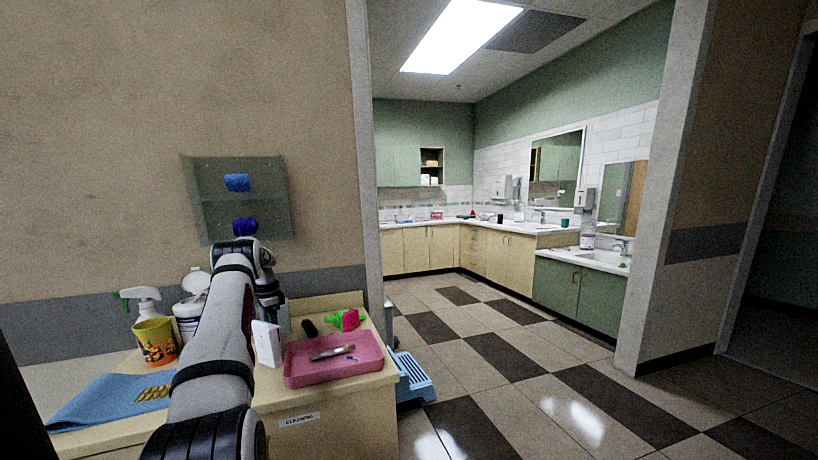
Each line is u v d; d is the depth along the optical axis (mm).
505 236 3122
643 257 1642
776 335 2192
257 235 958
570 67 2742
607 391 1675
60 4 704
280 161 927
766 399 1563
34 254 801
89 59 742
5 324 816
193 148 851
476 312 2831
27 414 181
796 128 2379
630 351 1775
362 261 1088
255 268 447
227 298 345
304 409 646
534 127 3244
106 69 756
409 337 2398
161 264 897
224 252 423
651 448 1303
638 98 2232
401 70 3008
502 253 3225
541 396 1657
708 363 1891
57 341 862
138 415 584
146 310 780
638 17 2169
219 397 248
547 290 2659
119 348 914
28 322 830
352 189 1014
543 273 2681
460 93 3809
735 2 1323
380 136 3968
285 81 879
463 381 1816
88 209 813
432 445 1367
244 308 347
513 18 2171
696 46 1324
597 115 2551
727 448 1288
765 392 1615
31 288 817
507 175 3644
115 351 913
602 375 1817
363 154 991
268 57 853
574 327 2448
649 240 1603
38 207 780
